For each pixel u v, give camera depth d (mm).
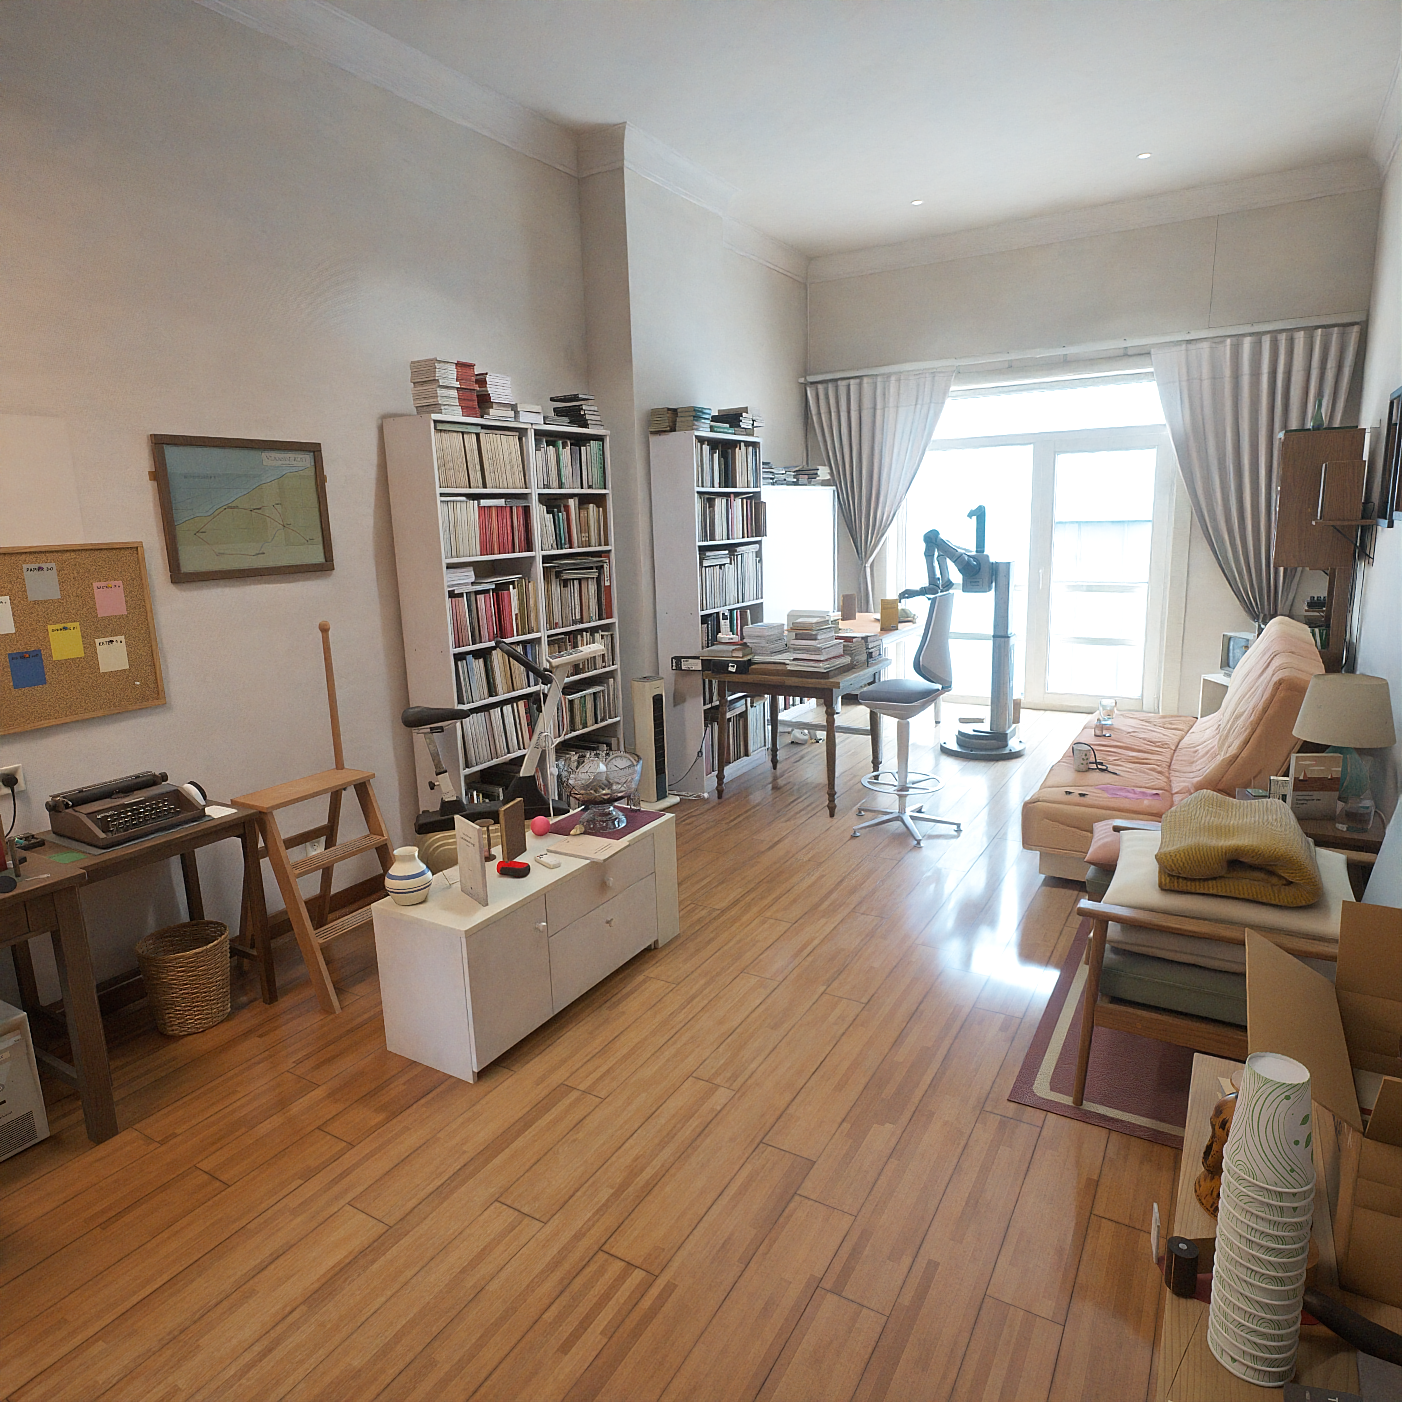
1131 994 2369
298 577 3599
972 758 5805
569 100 4291
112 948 3096
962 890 3848
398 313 3919
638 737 4994
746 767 5700
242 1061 2788
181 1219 2157
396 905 2713
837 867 4139
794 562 6448
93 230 2888
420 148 3955
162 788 2925
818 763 5840
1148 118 4714
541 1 3461
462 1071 2654
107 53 2886
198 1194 2237
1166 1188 2151
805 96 4331
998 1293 1881
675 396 5260
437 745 4055
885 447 7075
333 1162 2334
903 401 6993
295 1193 2230
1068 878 3818
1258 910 2220
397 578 4017
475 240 4264
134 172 2979
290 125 3432
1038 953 3290
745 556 5500
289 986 3233
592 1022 2939
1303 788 2936
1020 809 4838
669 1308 1872
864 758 5920
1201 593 6272
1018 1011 2920
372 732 3962
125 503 3029
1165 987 2320
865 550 7381
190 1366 1778
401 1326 1850
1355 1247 1026
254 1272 1997
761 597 5727
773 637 5074
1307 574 5944
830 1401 1665
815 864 4183
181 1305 1918
